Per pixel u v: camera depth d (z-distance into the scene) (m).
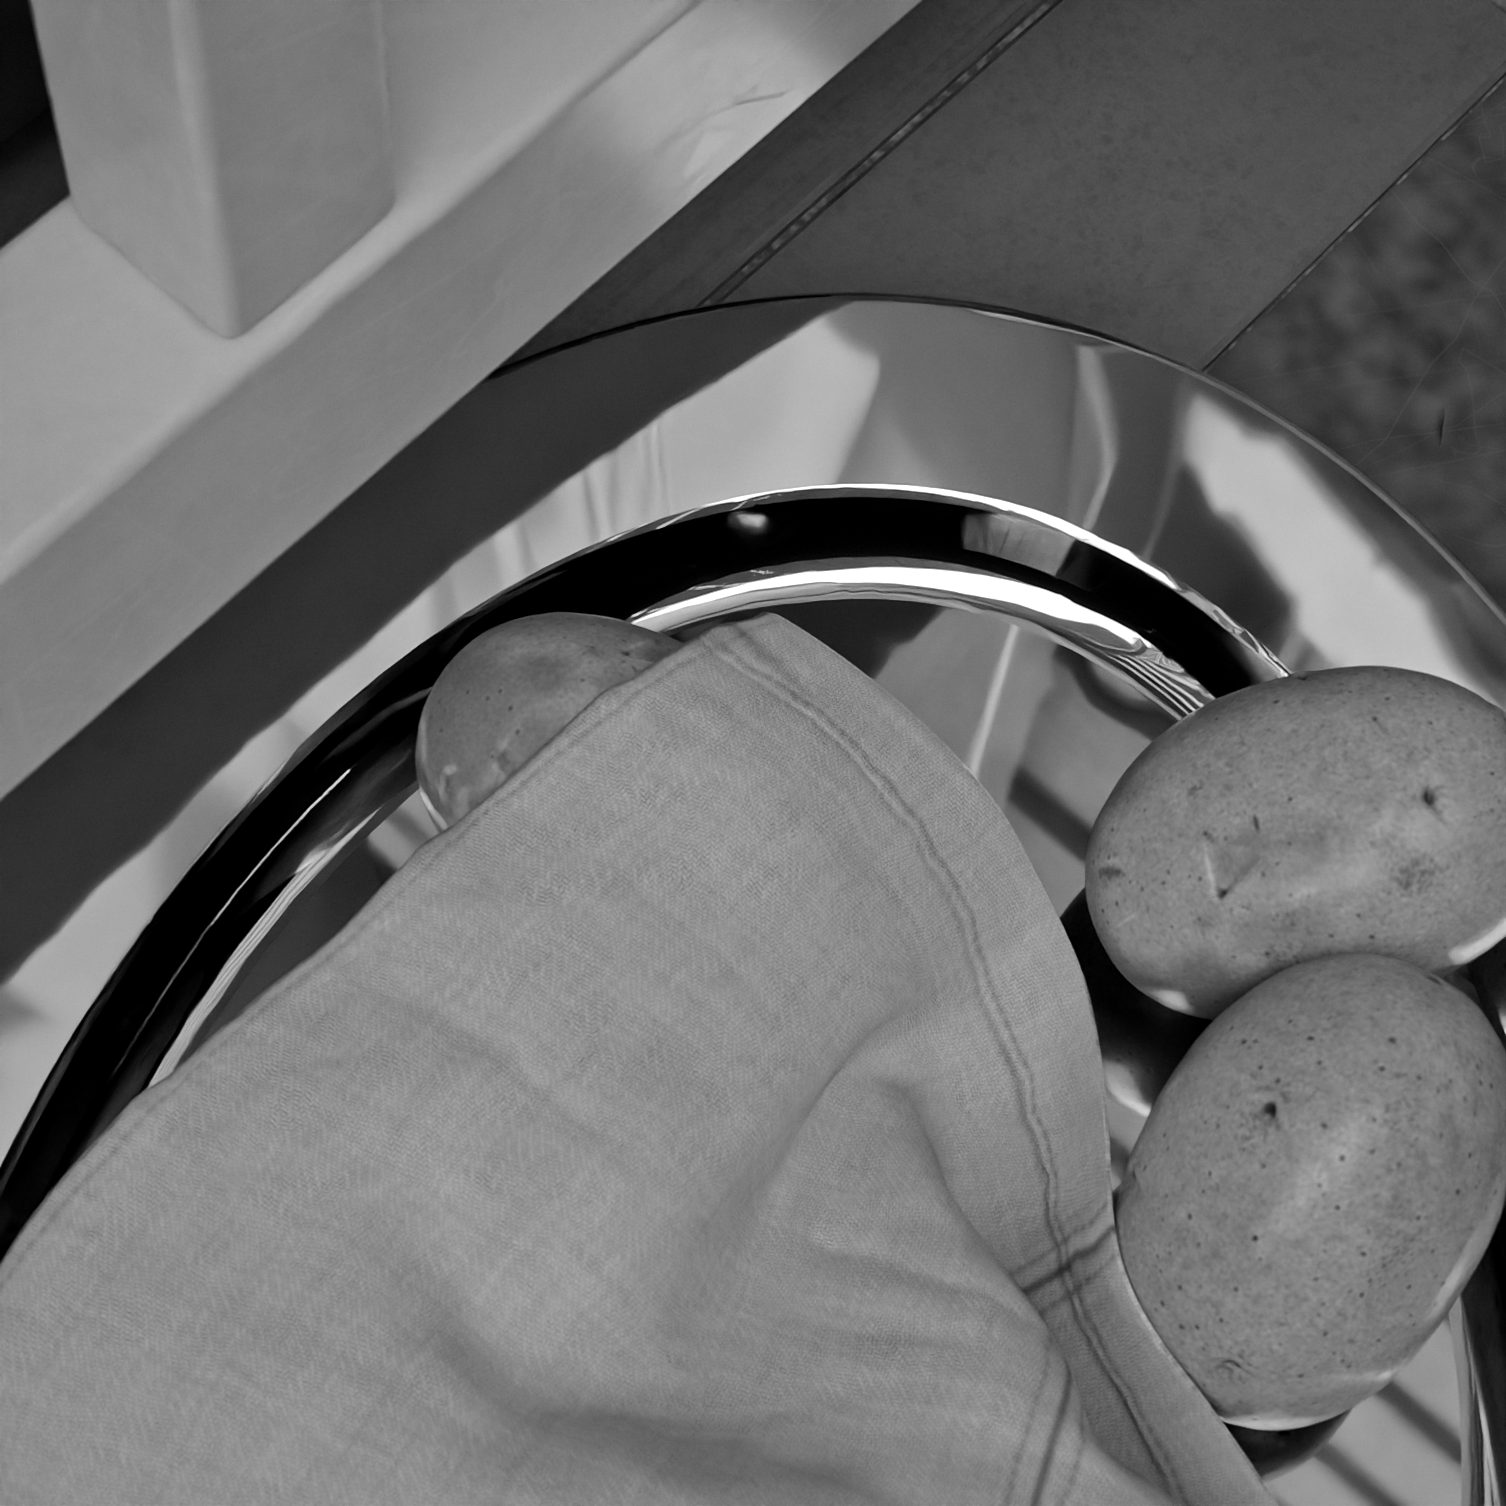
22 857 0.563
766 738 0.541
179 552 0.427
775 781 0.537
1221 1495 0.533
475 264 0.440
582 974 0.518
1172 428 0.618
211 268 0.392
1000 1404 0.503
